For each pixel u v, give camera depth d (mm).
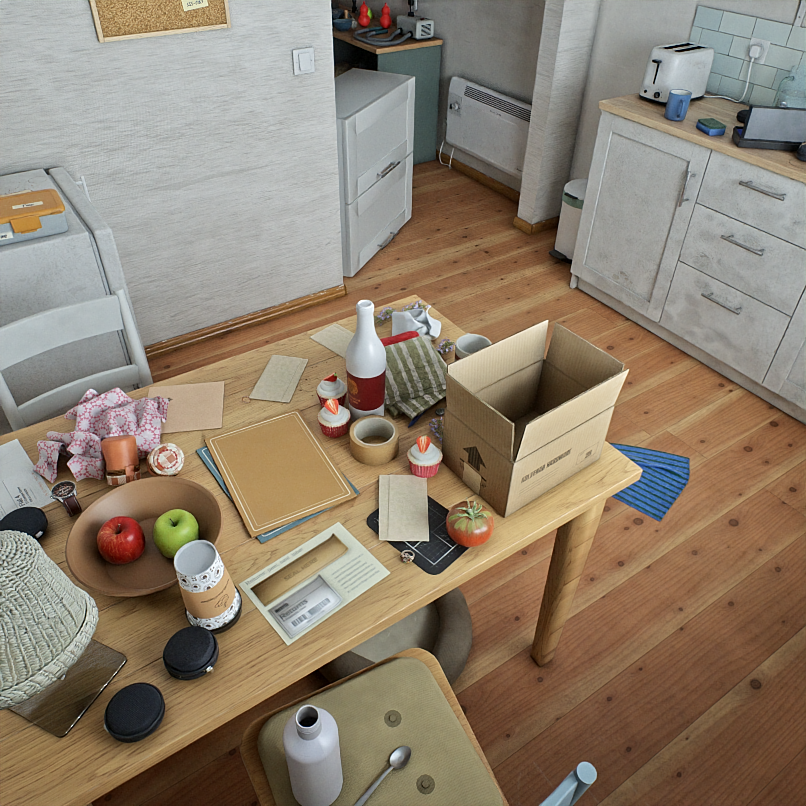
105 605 1120
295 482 1325
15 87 2108
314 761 1007
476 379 1312
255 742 1234
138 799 1575
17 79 2099
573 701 1769
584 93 3471
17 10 2009
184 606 1121
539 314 3186
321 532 1244
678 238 2738
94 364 2127
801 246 2342
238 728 1703
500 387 1375
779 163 2304
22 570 825
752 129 2343
